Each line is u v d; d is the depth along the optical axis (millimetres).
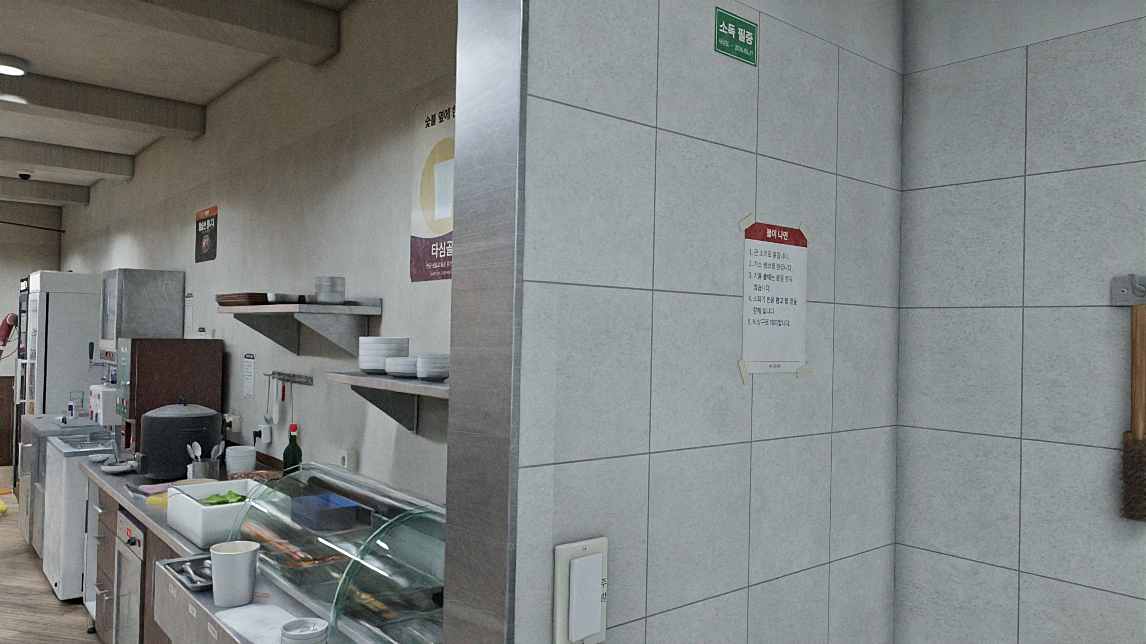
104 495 3593
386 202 2840
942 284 1312
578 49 904
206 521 2473
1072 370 1163
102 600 3567
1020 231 1222
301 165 3462
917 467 1336
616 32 942
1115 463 1119
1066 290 1172
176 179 5064
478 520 884
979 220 1269
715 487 1060
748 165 1102
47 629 4005
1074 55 1172
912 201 1355
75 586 4349
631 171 959
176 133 4613
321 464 2485
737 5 1085
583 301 911
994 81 1257
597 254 924
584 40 910
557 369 887
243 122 4077
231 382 4119
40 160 5645
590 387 918
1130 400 1107
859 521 1289
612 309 940
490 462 869
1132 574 1100
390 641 1549
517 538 853
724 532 1073
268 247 3750
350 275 3053
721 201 1065
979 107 1274
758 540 1120
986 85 1266
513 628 845
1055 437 1178
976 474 1263
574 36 900
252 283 3909
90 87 4236
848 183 1264
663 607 998
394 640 1545
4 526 5978
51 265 8704
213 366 4070
